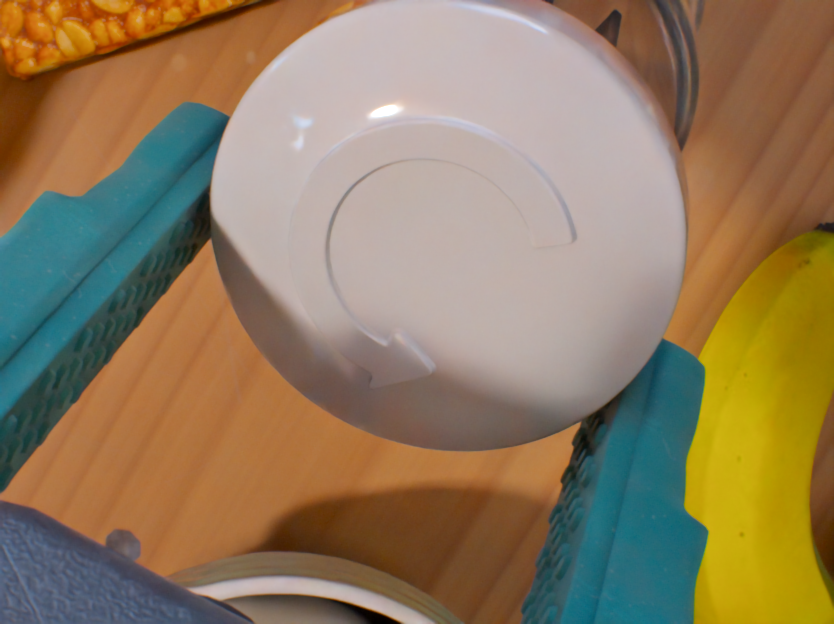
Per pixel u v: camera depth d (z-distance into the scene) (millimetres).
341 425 364
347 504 367
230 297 177
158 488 364
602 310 164
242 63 350
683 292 364
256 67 350
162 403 361
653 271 163
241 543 367
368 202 163
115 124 350
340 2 349
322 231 164
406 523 369
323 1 349
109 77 348
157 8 332
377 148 159
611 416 174
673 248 162
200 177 176
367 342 169
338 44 160
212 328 359
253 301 175
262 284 172
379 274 166
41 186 351
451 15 157
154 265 164
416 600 306
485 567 372
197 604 82
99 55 347
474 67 156
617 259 161
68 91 348
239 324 359
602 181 158
